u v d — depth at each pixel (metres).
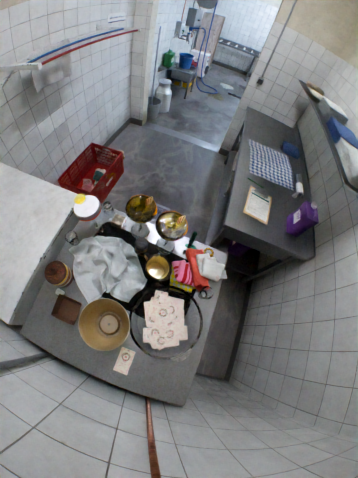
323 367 0.598
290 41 1.157
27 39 0.606
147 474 0.166
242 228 1.037
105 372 0.524
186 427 0.407
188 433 0.371
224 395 0.859
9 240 0.650
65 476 0.091
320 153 1.237
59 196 0.791
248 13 3.208
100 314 0.606
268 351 1.033
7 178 0.777
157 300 0.639
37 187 0.789
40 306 0.574
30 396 0.259
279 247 1.032
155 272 0.715
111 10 1.017
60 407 0.285
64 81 1.120
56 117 1.247
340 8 0.614
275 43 1.234
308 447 0.268
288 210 1.178
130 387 0.516
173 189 2.159
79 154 1.788
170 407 0.538
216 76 4.238
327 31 0.897
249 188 1.193
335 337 0.624
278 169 1.361
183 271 0.698
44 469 0.083
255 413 0.618
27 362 0.402
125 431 0.302
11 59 0.605
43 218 0.728
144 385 0.528
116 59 1.543
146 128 2.603
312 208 0.944
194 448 0.294
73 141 1.602
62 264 0.591
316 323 0.777
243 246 1.458
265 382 0.897
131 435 0.292
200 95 3.440
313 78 1.357
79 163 1.856
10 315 0.526
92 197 0.639
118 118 2.223
